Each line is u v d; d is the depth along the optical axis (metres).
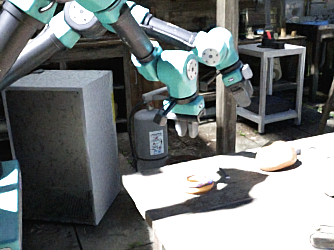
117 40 3.651
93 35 1.165
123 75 3.773
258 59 4.235
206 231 0.975
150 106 2.465
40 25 0.754
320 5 5.193
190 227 0.994
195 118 1.030
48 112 2.206
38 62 1.157
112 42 3.573
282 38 4.207
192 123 1.054
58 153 2.278
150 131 2.429
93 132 2.286
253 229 0.977
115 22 0.862
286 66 5.148
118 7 0.848
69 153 2.264
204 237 0.952
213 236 0.955
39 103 2.199
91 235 2.324
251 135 3.780
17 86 2.192
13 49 0.746
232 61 1.166
